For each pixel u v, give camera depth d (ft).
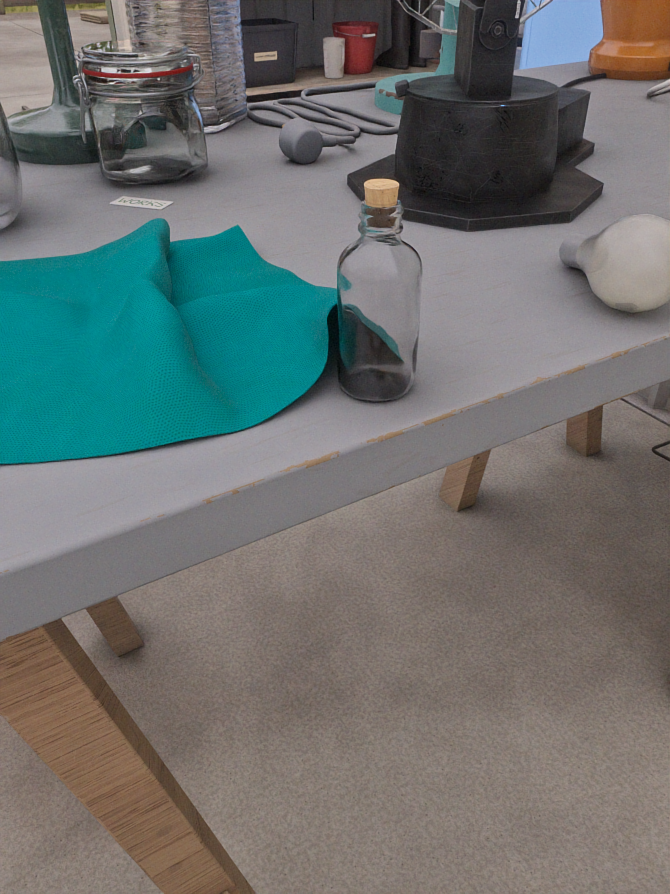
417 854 3.077
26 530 0.963
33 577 0.931
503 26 1.795
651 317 1.462
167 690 3.739
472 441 1.255
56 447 1.108
